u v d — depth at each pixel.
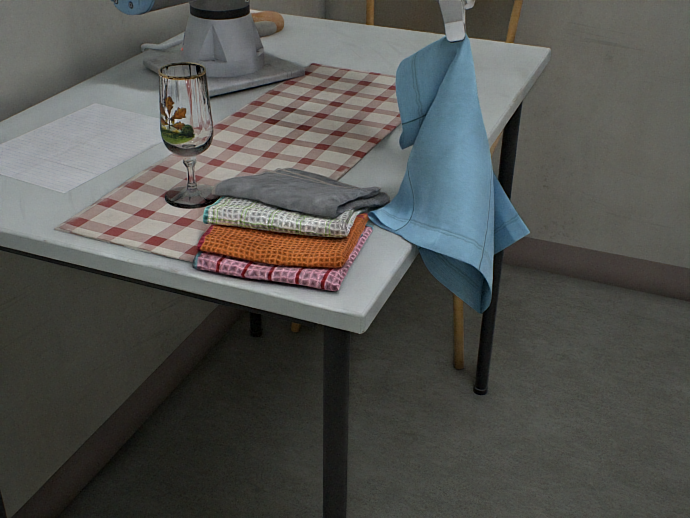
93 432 1.617
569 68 2.045
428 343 2.030
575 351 2.014
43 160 1.096
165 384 1.832
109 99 1.283
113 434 1.682
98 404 1.613
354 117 1.234
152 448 1.717
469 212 0.891
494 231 0.974
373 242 0.935
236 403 1.836
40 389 1.444
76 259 0.922
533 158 2.180
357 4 2.164
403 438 1.753
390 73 1.406
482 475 1.670
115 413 1.673
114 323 1.607
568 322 2.114
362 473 1.668
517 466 1.692
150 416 1.797
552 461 1.706
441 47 0.876
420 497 1.618
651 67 1.976
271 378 1.909
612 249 2.215
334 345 0.888
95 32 1.388
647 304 2.188
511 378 1.924
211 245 0.873
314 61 1.451
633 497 1.629
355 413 1.815
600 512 1.596
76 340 1.509
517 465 1.694
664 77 1.976
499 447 1.736
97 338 1.566
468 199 0.892
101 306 1.557
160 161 1.098
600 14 1.964
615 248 2.210
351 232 0.908
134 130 1.185
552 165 2.170
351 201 0.932
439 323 2.100
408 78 0.893
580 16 1.982
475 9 2.062
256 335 2.037
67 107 1.252
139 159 1.105
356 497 1.616
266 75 1.340
